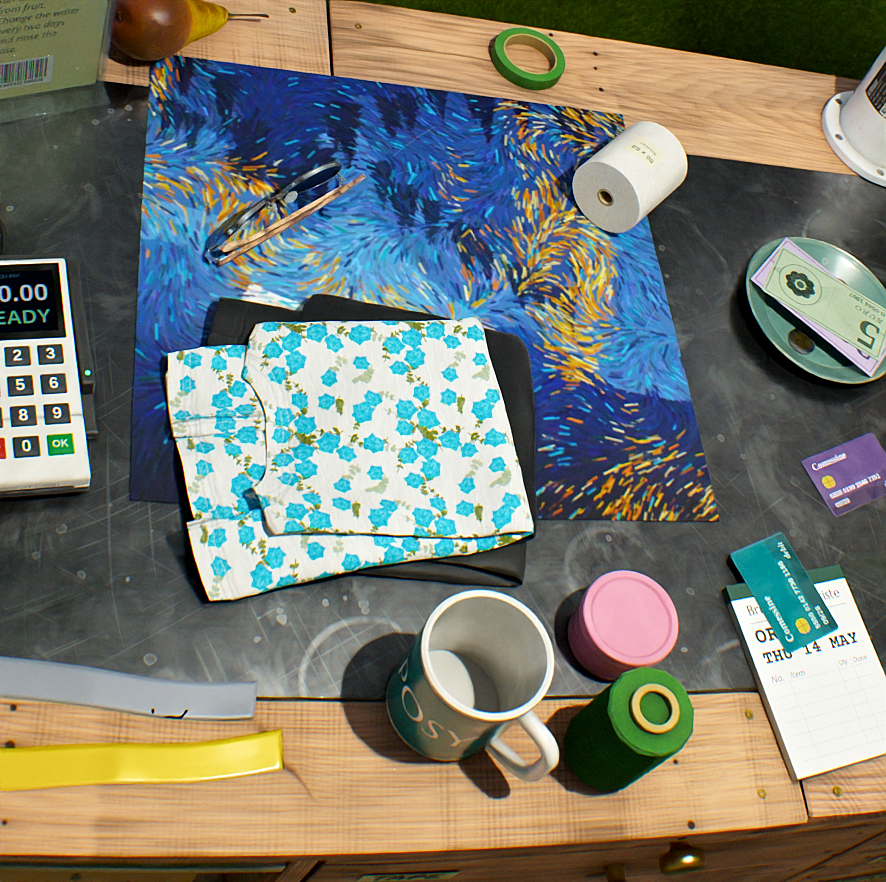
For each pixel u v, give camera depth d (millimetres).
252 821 738
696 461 1012
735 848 987
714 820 820
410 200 1102
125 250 984
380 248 1059
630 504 968
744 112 1313
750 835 952
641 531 957
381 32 1228
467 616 803
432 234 1085
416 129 1158
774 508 1005
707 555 959
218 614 820
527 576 905
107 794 723
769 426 1058
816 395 1095
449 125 1173
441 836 765
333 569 841
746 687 894
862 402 1105
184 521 856
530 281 1083
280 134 1106
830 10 3127
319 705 799
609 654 839
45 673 758
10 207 976
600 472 979
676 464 1005
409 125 1158
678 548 956
